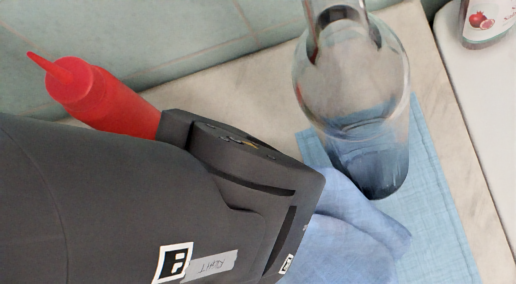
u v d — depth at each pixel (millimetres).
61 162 96
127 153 118
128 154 118
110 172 108
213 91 452
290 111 449
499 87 477
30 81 401
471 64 479
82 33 369
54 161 94
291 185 196
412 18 452
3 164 83
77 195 96
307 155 445
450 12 483
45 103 435
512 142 474
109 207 104
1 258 80
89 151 106
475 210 440
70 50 382
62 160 96
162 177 125
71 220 94
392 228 401
